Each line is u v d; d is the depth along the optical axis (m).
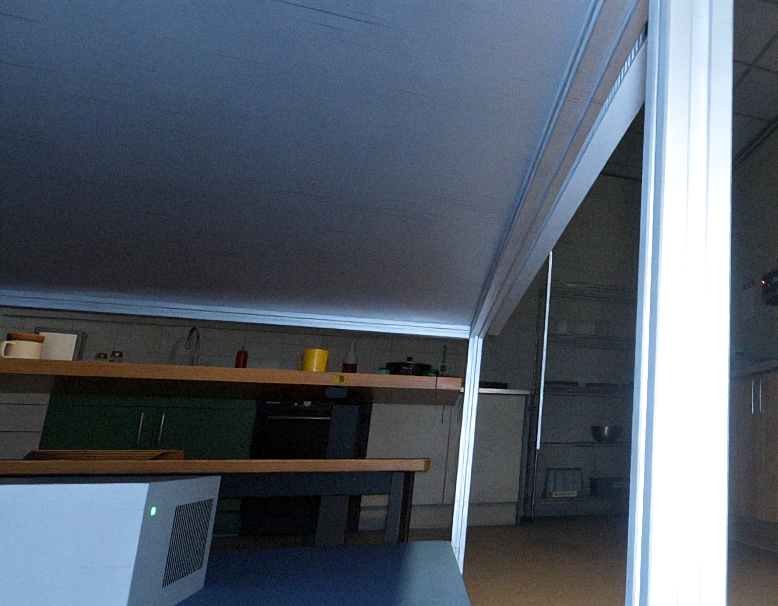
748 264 5.193
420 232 1.151
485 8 0.574
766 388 3.373
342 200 1.006
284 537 3.858
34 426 3.604
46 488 0.868
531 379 5.333
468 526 4.450
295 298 1.637
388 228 1.131
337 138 0.809
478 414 4.567
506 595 2.266
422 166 0.888
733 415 3.721
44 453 1.959
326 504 2.688
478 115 0.754
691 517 0.308
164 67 0.661
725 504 0.308
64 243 1.211
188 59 0.648
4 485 0.852
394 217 1.079
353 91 0.705
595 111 0.672
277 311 1.778
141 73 0.671
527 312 5.414
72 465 1.957
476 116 0.757
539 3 0.567
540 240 1.123
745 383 3.612
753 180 5.252
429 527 4.373
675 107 0.333
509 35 0.611
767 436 3.315
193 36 0.612
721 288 0.327
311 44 0.624
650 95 0.358
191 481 1.084
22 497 0.857
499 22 0.592
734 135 5.218
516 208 1.003
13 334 2.185
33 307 1.567
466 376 1.956
